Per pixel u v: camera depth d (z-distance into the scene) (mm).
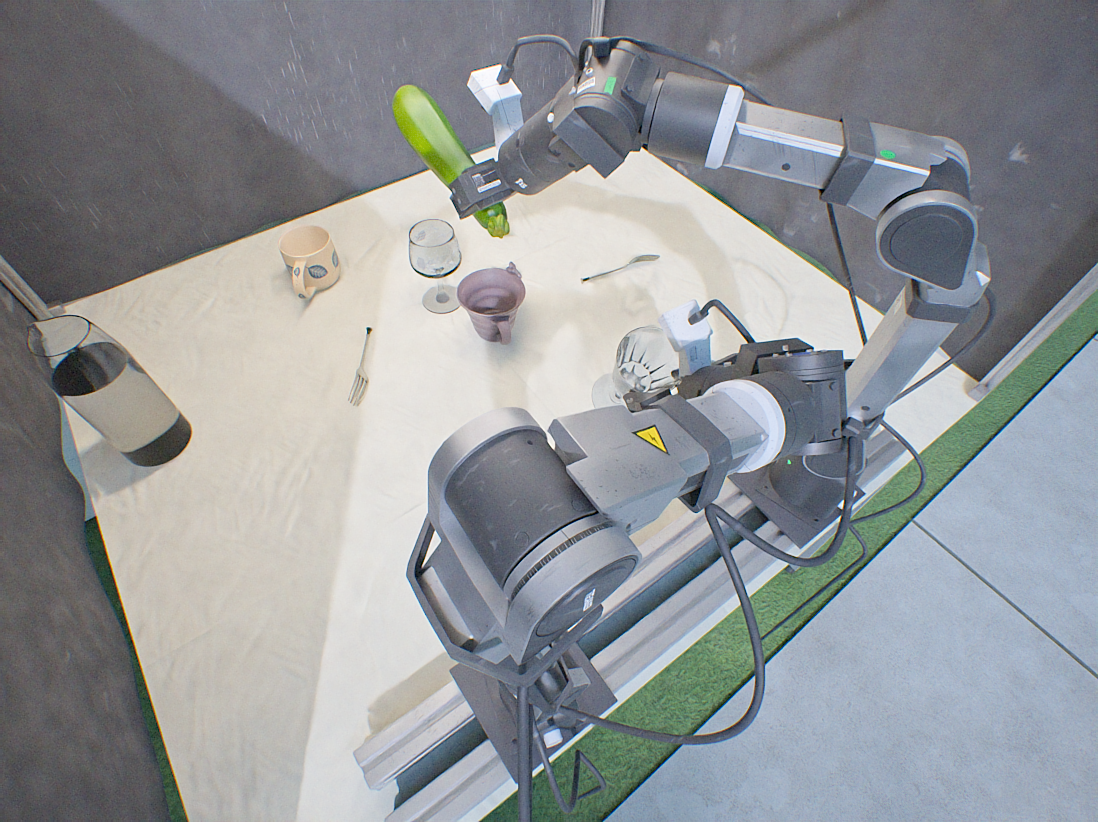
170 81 863
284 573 719
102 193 908
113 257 977
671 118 421
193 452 818
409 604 700
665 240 1106
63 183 865
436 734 584
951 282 424
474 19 1082
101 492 779
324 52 968
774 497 735
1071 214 725
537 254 1076
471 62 1138
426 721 597
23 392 776
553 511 245
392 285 1022
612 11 1181
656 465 275
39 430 779
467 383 898
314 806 580
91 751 507
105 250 962
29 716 457
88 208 907
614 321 980
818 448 397
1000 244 812
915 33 772
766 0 917
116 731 559
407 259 1062
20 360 822
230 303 990
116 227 951
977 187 795
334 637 676
